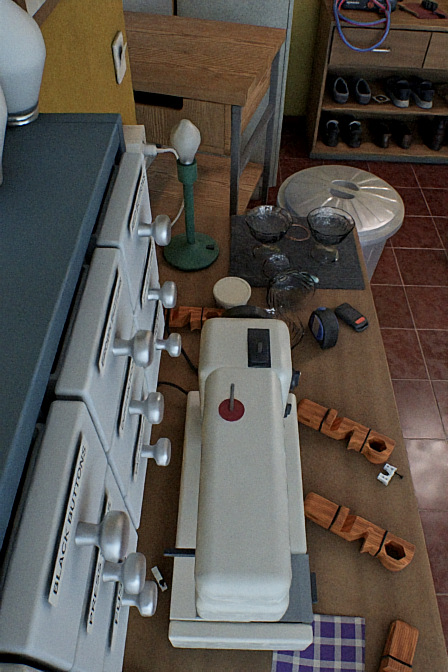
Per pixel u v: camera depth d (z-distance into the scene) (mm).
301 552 711
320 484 852
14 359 227
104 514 275
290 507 750
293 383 717
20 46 311
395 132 2899
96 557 258
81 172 323
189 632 642
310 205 1723
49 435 222
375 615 723
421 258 2351
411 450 1723
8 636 171
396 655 662
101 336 262
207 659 686
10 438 202
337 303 1120
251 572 491
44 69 633
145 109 1393
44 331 238
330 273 1175
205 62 1404
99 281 284
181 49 1463
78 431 225
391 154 2797
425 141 2890
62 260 269
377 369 1006
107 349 266
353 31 2287
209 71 1366
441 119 2691
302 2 2568
